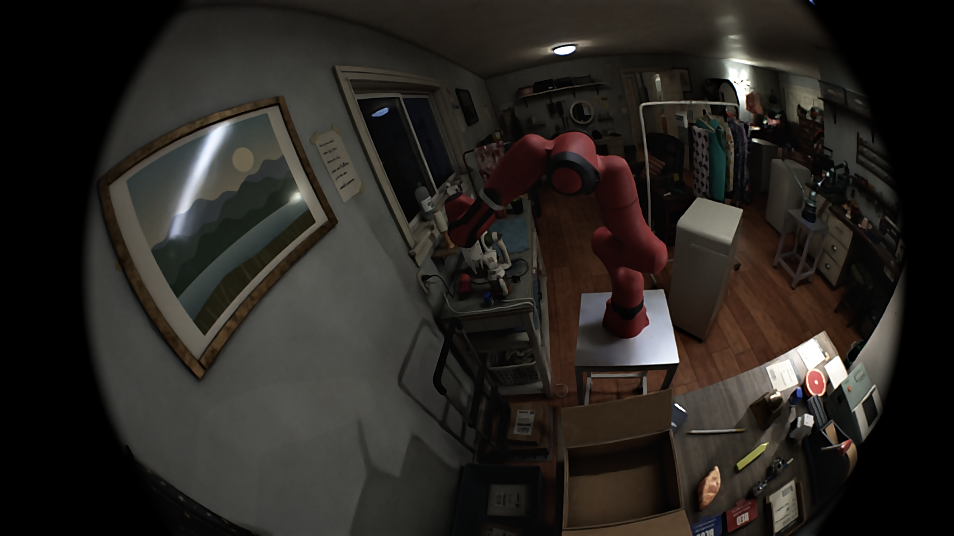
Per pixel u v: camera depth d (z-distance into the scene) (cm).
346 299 74.2
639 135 614.1
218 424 24.7
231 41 23.0
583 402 98.3
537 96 435.1
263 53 36.3
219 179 32.9
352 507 48.4
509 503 105.9
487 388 161.0
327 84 67.2
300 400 48.8
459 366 143.7
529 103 445.9
